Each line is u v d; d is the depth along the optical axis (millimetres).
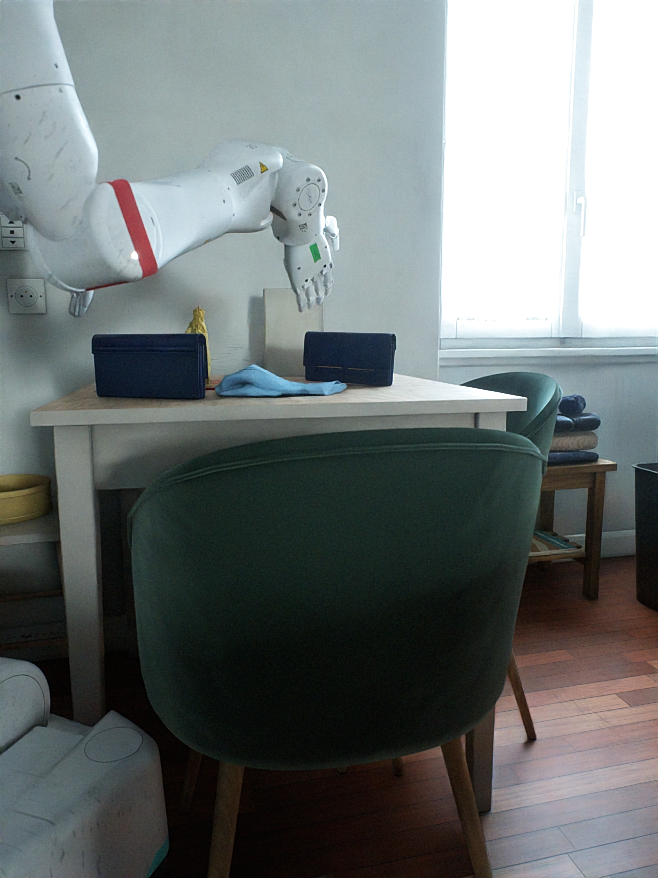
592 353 2261
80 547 923
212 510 598
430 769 1248
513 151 2059
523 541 709
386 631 643
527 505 689
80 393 1129
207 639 650
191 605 645
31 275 1552
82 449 903
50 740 744
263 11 1591
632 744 1320
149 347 1007
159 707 747
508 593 717
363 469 578
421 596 640
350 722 669
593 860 1030
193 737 706
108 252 546
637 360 2336
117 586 1712
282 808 1147
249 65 1601
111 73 1529
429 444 584
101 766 699
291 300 1561
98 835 655
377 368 1251
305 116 1652
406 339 1807
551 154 2083
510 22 2003
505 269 2113
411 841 1071
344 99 1669
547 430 1231
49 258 571
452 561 639
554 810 1139
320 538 593
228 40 1581
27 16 482
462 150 2026
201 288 1652
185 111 1581
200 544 614
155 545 653
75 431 898
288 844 1066
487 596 685
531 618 1910
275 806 1152
